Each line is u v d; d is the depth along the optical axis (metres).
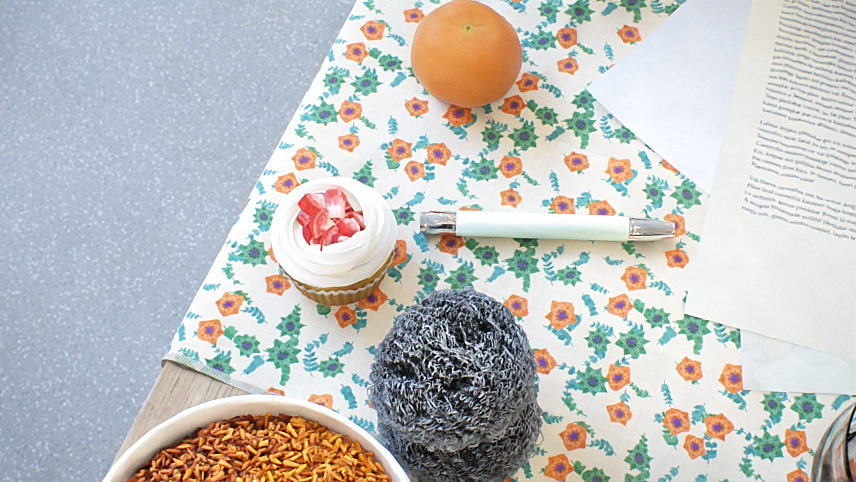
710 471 0.672
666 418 0.686
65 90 1.874
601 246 0.734
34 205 1.785
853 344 0.704
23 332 1.695
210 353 0.704
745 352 0.702
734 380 0.695
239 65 1.891
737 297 0.717
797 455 0.676
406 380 0.631
